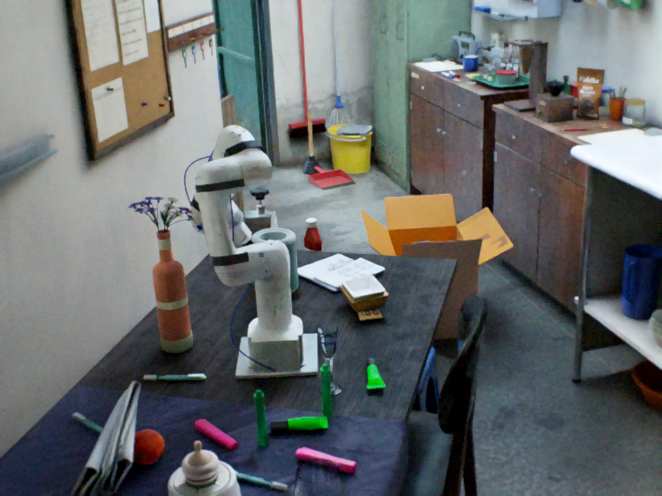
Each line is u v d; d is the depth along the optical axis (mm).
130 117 2231
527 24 4463
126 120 2209
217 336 2145
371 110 6311
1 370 1781
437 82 4700
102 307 2166
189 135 2615
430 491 1965
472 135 4356
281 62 5852
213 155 1965
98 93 2069
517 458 2812
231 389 1906
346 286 2241
